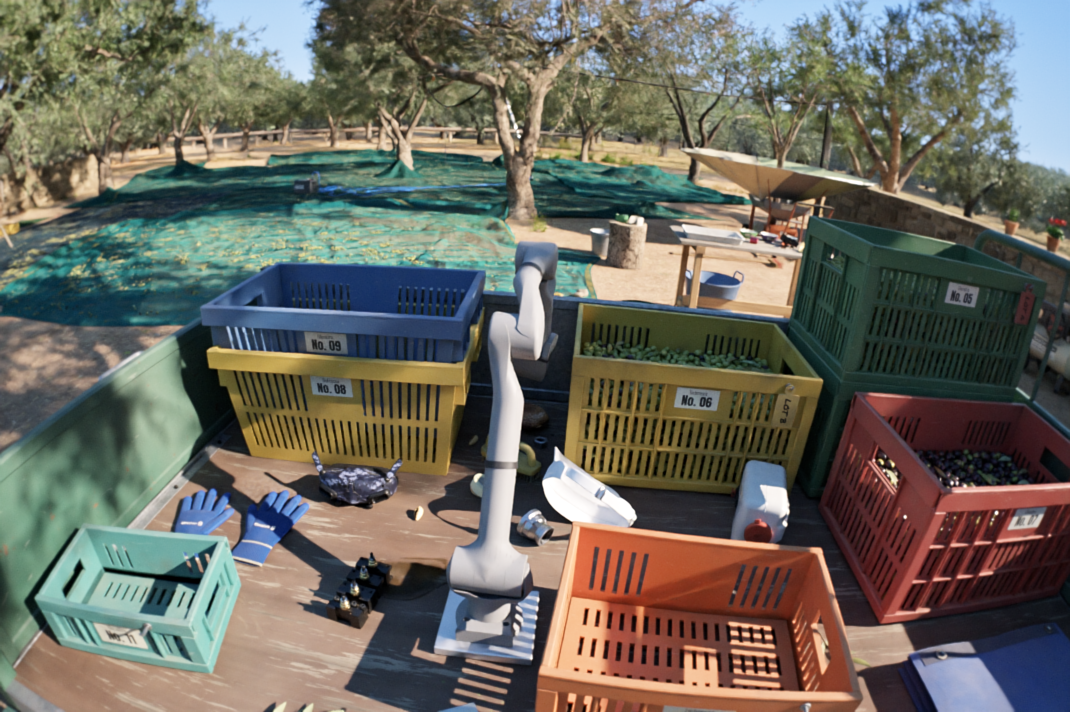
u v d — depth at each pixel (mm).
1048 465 1012
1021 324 1059
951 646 753
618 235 5689
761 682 768
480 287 1333
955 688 671
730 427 1191
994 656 716
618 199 11132
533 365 1210
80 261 5210
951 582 842
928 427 1102
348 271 1404
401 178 12729
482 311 1432
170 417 1112
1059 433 949
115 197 10294
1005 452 1127
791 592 865
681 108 15190
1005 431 1104
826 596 745
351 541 1034
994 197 21000
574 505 1164
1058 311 1011
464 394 1169
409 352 1123
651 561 881
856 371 1125
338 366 1112
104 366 2956
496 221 7270
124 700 611
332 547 1012
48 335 3325
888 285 1145
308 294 1422
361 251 5821
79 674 620
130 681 645
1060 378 3570
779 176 6682
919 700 706
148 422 1033
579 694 621
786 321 1489
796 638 824
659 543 865
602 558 894
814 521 1173
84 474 831
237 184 11824
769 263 6632
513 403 836
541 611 919
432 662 801
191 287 4466
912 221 6842
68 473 787
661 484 1248
